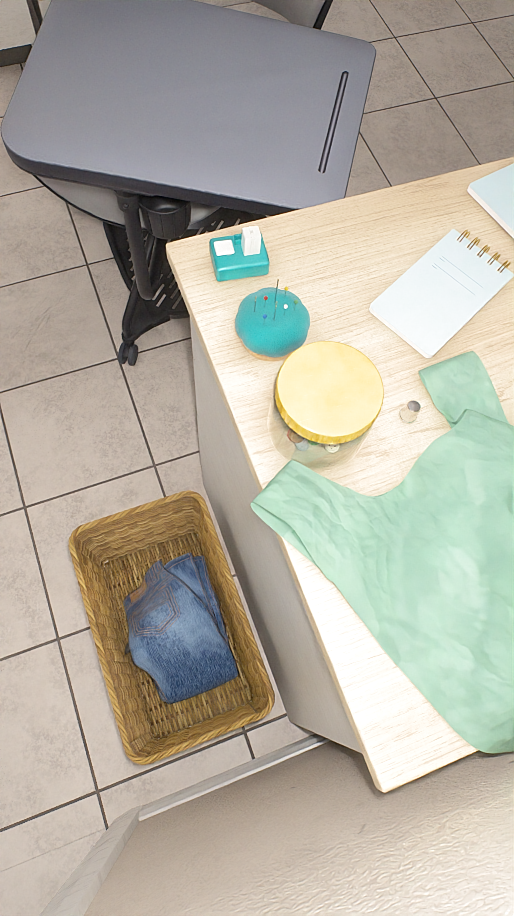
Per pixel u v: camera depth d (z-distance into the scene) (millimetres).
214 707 1190
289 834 609
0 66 1813
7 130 785
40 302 1517
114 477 1361
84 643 1226
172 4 896
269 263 650
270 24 892
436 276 667
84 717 1176
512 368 643
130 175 768
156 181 767
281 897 451
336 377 529
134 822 1001
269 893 469
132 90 825
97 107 809
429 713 512
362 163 1752
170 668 1110
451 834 443
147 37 866
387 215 711
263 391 616
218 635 1148
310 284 668
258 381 620
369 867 443
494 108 1871
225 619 1254
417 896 367
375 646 530
